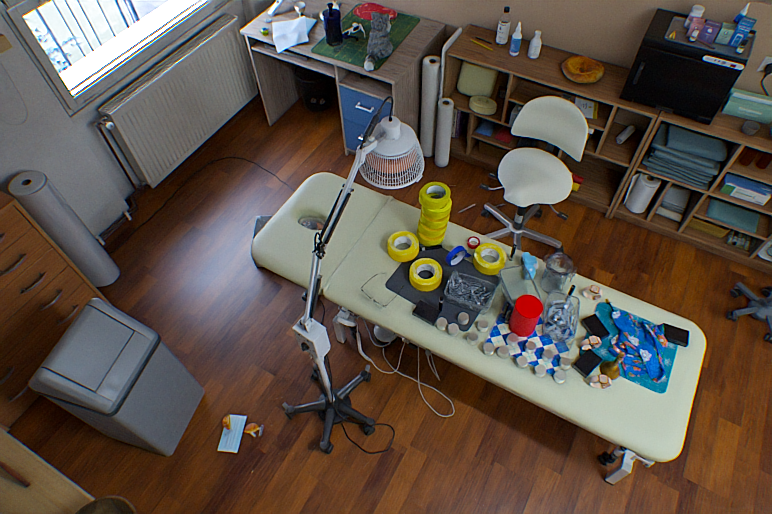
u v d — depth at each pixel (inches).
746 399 100.87
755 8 92.99
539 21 114.42
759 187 106.29
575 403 74.91
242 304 115.72
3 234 83.33
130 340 80.05
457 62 124.09
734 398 101.03
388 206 97.32
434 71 119.76
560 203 130.98
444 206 86.96
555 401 75.53
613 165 132.03
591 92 107.00
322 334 73.80
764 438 96.55
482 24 121.86
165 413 90.95
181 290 118.20
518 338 80.82
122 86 116.76
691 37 92.36
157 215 131.45
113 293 118.09
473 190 134.13
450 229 93.84
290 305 115.33
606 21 107.28
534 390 76.52
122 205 125.86
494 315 83.45
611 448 96.04
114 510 39.85
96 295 106.21
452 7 122.55
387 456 96.08
